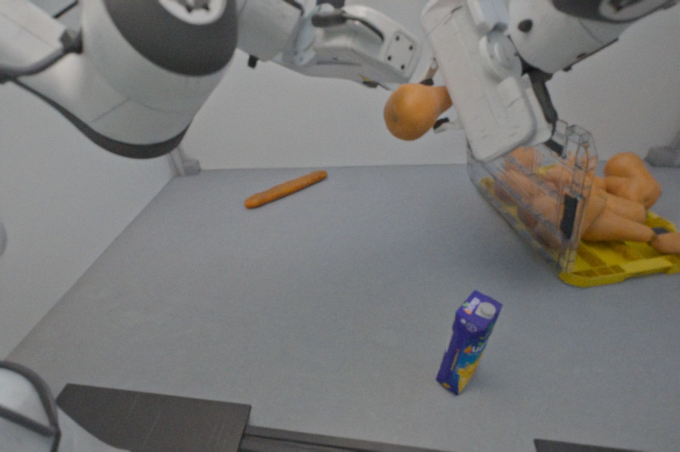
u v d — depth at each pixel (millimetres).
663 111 825
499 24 388
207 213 933
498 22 385
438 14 418
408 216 826
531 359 523
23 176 661
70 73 283
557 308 586
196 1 222
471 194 866
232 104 989
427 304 623
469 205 832
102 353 620
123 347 625
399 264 707
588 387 483
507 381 502
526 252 693
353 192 933
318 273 713
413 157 996
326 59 365
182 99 256
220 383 550
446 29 416
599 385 484
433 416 477
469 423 465
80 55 252
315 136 1006
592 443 432
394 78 322
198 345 610
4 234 284
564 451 398
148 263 799
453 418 472
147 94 245
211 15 227
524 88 382
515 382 500
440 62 434
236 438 448
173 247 835
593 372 498
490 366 522
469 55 407
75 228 773
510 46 403
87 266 806
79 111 291
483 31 383
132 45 213
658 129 849
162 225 913
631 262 615
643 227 621
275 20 302
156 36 213
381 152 1003
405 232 782
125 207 921
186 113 282
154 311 683
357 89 908
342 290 671
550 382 494
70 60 286
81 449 332
